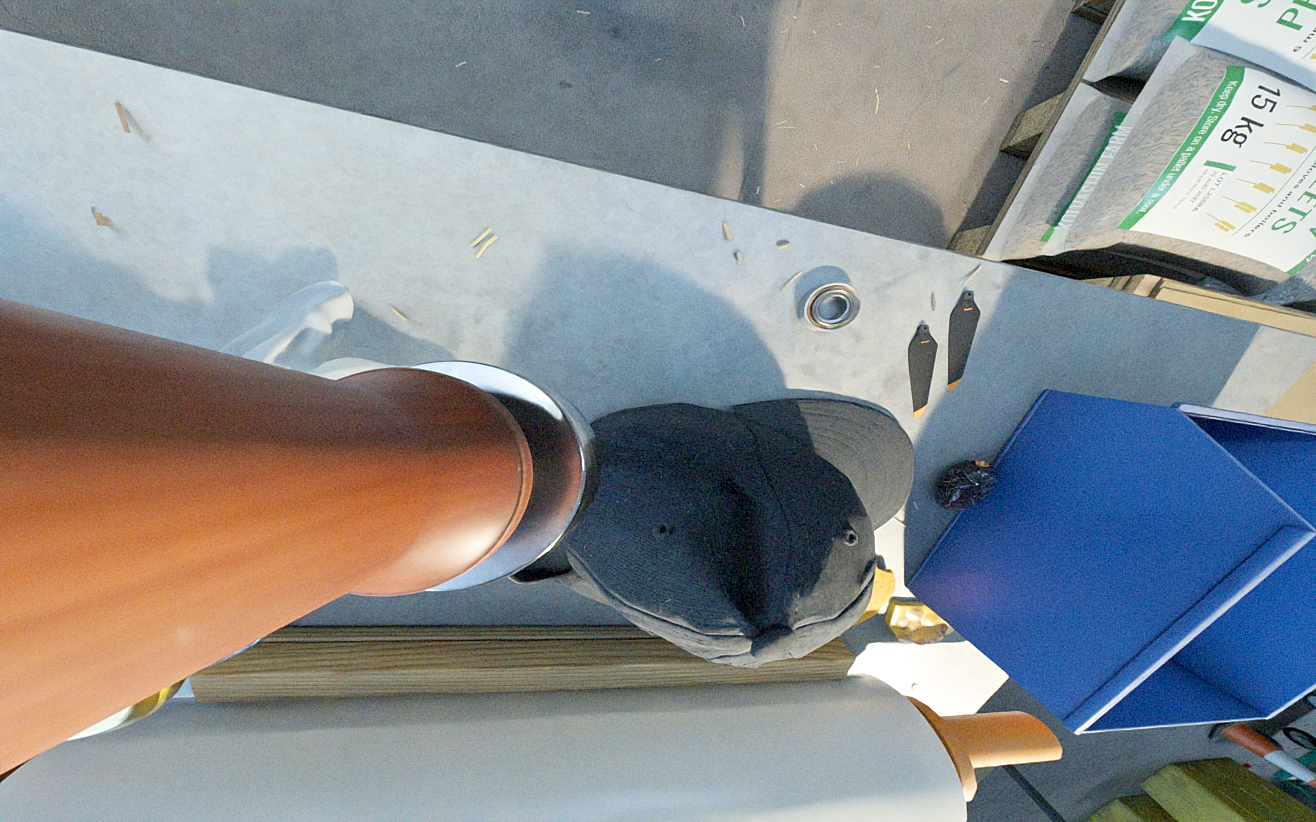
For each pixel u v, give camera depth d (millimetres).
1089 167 746
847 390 209
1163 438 177
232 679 192
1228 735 2779
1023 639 213
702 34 759
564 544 172
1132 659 172
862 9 777
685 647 159
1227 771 3009
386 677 207
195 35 666
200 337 156
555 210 154
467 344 171
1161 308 215
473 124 769
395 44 705
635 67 766
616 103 786
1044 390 226
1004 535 231
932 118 878
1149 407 184
